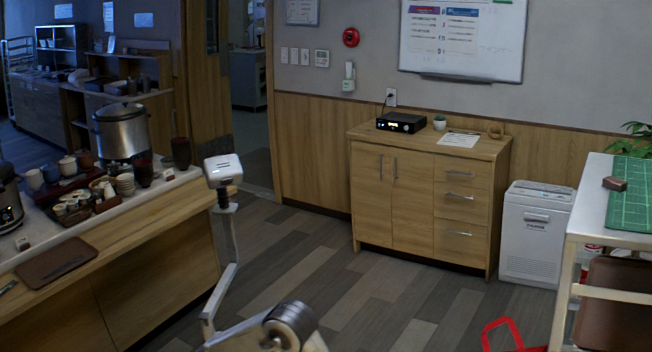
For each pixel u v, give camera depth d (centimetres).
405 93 311.7
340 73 320.0
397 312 250.6
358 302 254.6
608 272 130.5
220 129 413.8
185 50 360.0
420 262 302.6
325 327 228.6
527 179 305.7
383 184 287.7
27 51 448.5
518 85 292.7
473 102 302.0
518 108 296.1
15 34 460.6
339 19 310.7
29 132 415.8
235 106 637.9
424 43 299.0
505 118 299.6
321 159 341.0
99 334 146.6
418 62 303.0
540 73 287.8
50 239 125.9
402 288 273.8
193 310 216.8
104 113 187.3
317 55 319.3
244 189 378.2
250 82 597.7
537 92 290.9
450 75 295.9
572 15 275.1
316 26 316.3
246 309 229.4
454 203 278.9
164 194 192.5
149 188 185.5
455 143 278.2
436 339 232.1
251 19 668.1
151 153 214.2
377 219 295.3
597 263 135.2
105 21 379.9
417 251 293.8
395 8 299.5
